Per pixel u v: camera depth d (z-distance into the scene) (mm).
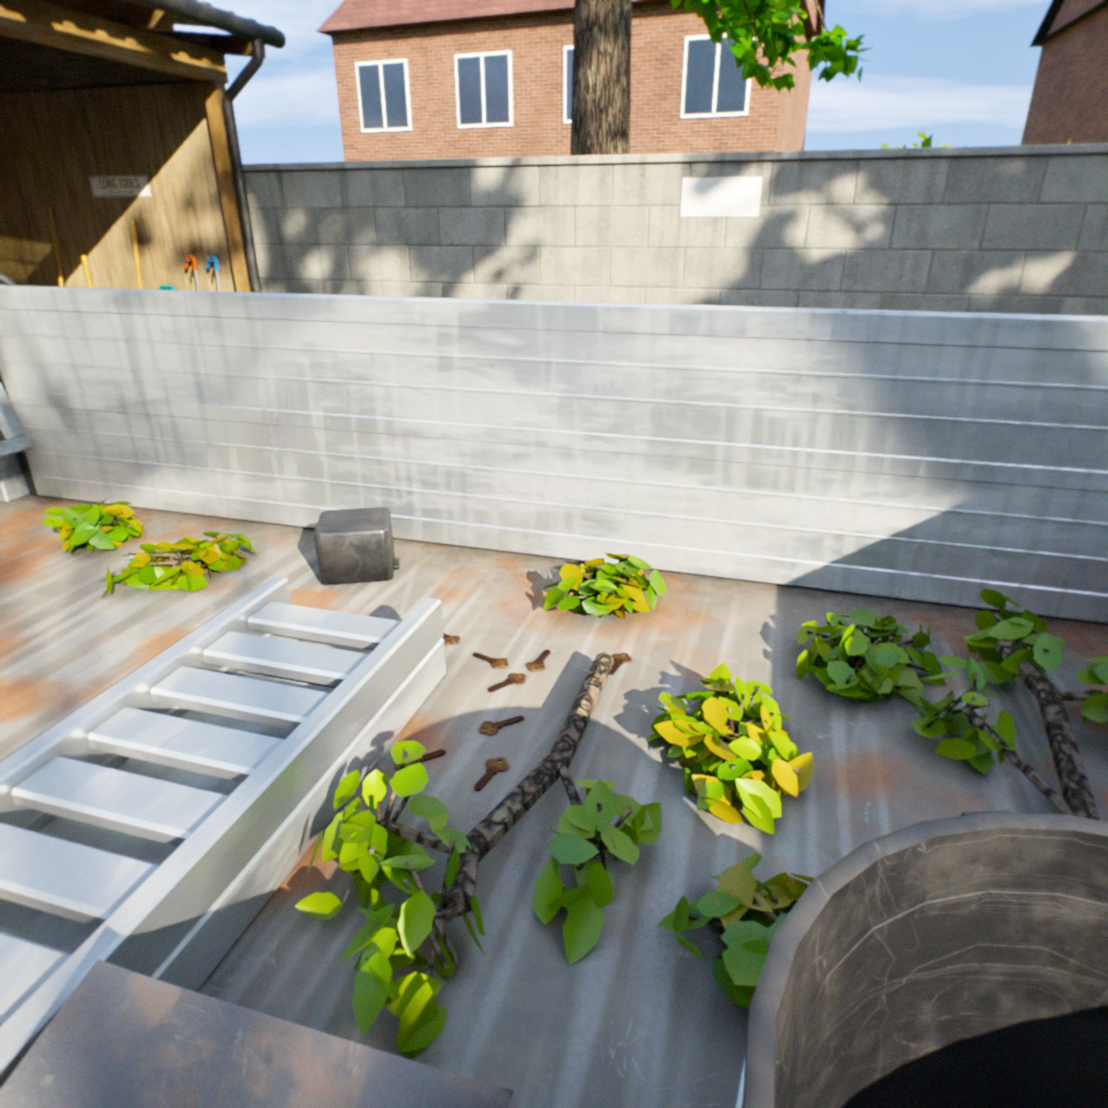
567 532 1225
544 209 4622
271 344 1243
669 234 4477
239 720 784
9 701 884
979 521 1038
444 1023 497
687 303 4599
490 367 1151
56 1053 399
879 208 4126
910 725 840
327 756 686
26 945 482
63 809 601
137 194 5305
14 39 5140
